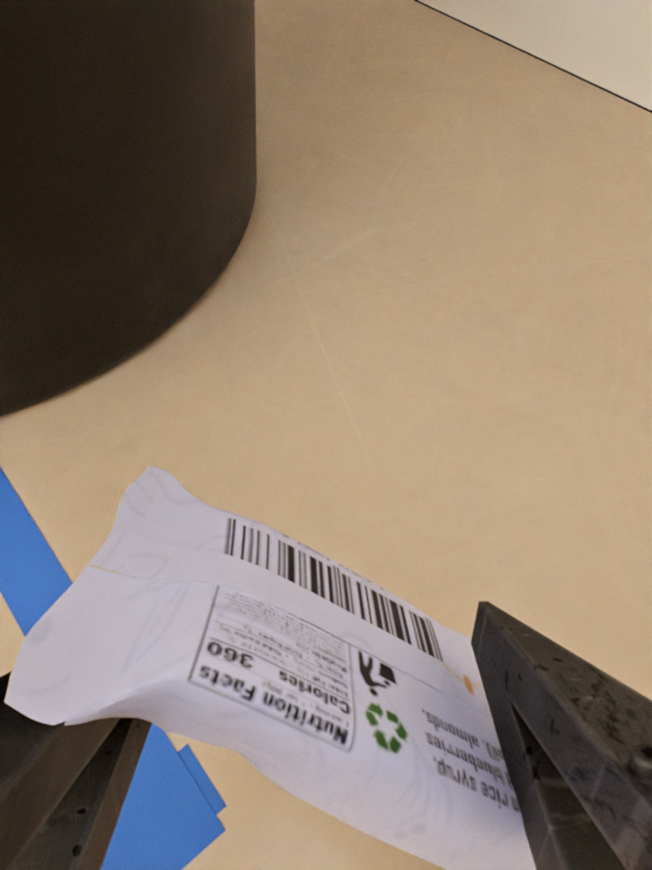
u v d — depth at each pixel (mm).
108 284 224
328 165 336
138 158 201
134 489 116
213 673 81
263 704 82
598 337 264
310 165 336
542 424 241
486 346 263
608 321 269
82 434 243
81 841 81
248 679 83
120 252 219
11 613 205
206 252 263
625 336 264
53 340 226
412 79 383
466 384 252
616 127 349
